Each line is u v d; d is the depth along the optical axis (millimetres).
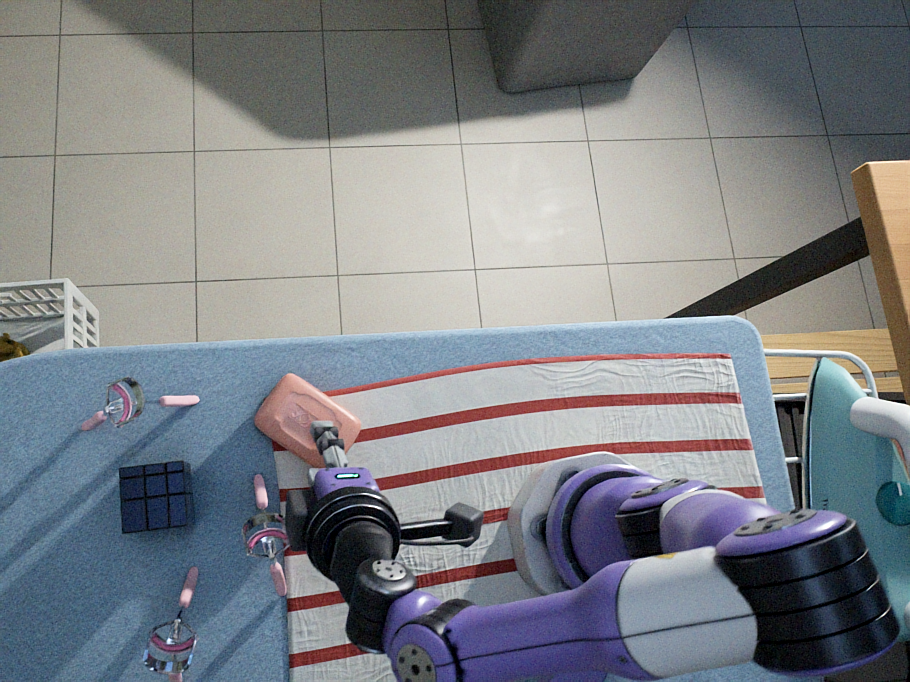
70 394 792
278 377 814
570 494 707
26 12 1873
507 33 1798
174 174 1796
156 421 792
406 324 1748
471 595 772
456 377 828
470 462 807
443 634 454
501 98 1917
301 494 608
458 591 772
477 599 772
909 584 754
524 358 841
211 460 787
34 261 1716
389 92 1896
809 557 346
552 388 834
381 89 1896
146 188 1781
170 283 1728
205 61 1878
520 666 429
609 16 1649
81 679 725
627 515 587
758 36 2028
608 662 398
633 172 1894
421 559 778
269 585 760
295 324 1727
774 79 1998
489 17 1900
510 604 450
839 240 1077
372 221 1805
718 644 369
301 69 1893
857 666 340
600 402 835
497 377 832
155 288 1722
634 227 1856
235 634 746
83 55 1856
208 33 1898
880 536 765
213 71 1872
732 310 1365
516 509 770
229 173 1807
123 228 1752
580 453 818
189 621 746
